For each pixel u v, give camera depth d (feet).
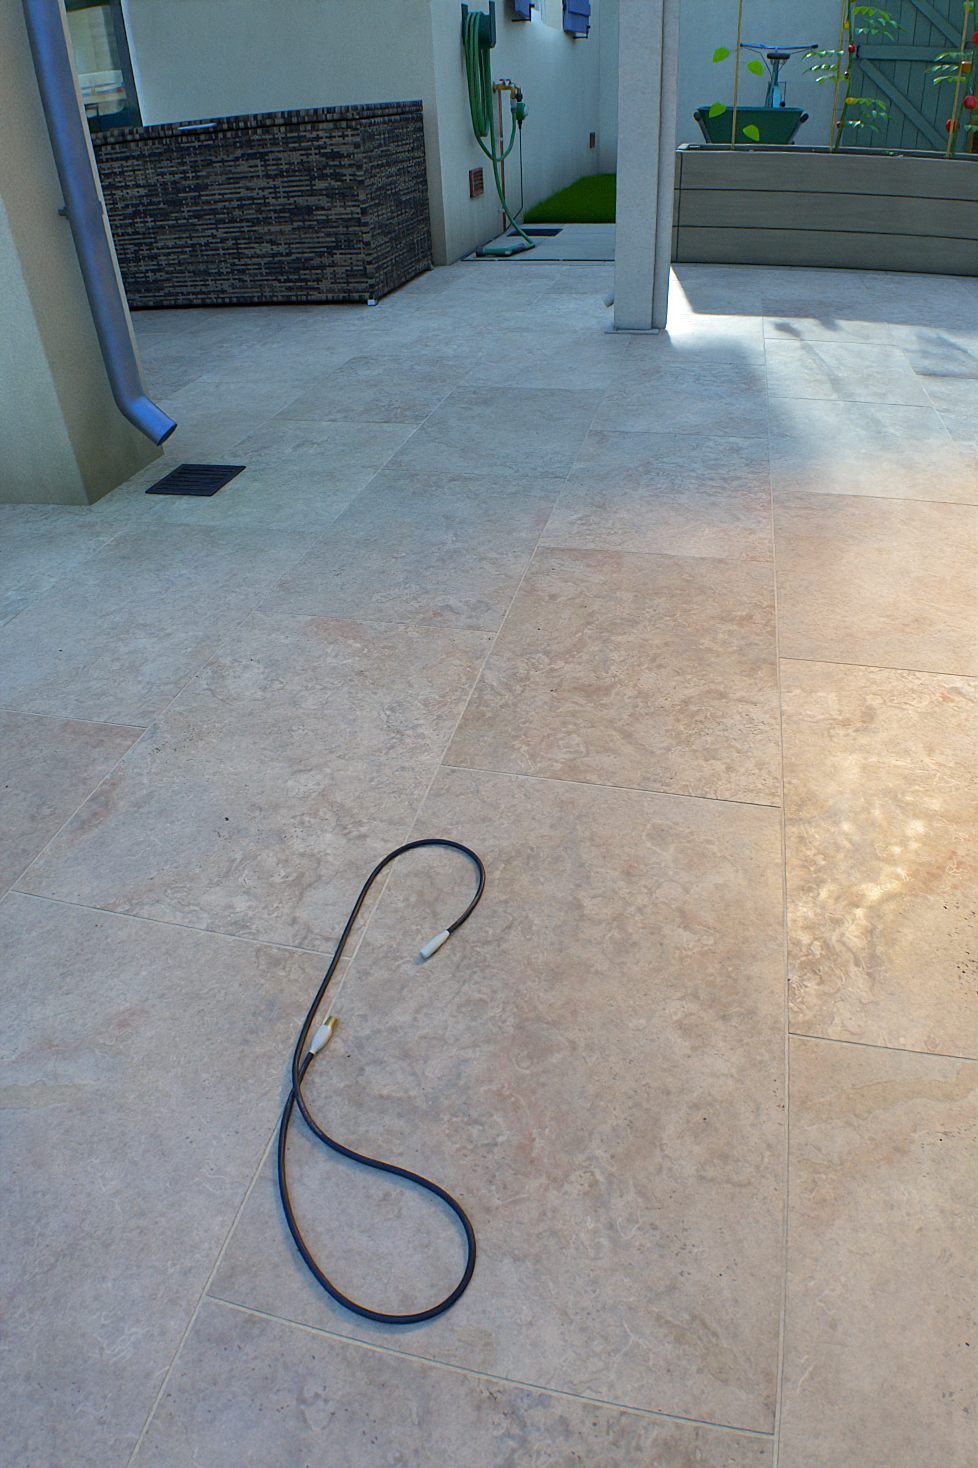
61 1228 2.079
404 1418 1.739
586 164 22.974
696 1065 2.398
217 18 11.156
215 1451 1.684
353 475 6.026
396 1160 2.219
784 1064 2.384
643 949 2.724
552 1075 2.396
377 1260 2.017
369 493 5.755
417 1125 2.295
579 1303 1.921
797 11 21.432
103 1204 2.132
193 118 12.072
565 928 2.803
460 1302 1.934
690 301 10.053
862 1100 2.281
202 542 5.266
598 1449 1.676
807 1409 1.706
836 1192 2.088
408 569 4.857
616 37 22.879
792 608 4.339
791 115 15.727
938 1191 2.065
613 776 3.384
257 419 7.144
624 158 7.943
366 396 7.498
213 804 3.355
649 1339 1.849
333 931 2.835
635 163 7.948
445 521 5.347
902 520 5.107
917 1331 1.810
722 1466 1.633
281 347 9.092
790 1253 1.979
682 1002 2.564
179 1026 2.565
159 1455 1.674
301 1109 2.315
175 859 3.126
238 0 10.962
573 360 8.128
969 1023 2.443
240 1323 1.903
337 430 6.810
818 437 6.263
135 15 11.306
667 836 3.113
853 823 3.121
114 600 4.728
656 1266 1.978
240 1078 2.422
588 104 22.332
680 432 6.436
